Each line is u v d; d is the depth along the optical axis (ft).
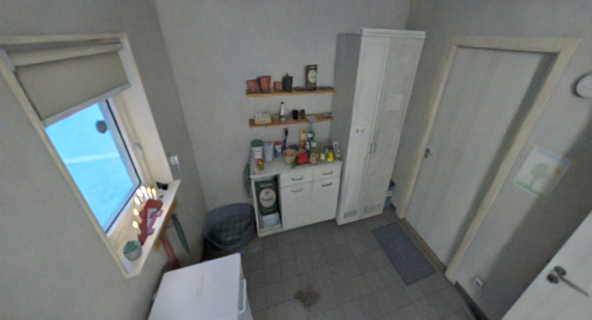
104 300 3.013
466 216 6.720
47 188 2.361
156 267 4.471
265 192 8.673
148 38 5.064
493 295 5.903
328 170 7.913
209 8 5.986
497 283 5.769
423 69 7.586
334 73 8.065
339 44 7.360
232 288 4.052
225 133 7.683
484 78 5.826
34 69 2.467
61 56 2.713
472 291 6.511
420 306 6.557
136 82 4.452
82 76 3.150
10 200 2.006
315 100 8.290
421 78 7.714
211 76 6.741
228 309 3.746
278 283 7.003
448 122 7.044
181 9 5.797
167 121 5.705
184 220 6.250
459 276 6.912
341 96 7.600
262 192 8.645
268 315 6.205
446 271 7.405
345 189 8.294
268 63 7.133
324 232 8.865
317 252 8.045
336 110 8.193
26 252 2.099
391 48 6.307
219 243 7.905
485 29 5.486
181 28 5.973
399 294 6.840
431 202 8.073
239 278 4.259
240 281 4.232
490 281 5.948
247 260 7.664
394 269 7.568
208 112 7.179
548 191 4.559
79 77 3.094
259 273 7.269
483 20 5.513
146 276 4.082
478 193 6.278
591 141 3.911
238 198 9.090
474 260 6.356
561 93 4.236
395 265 7.679
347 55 6.831
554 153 4.414
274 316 6.189
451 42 6.406
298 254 7.944
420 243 8.562
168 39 5.984
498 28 5.199
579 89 3.927
